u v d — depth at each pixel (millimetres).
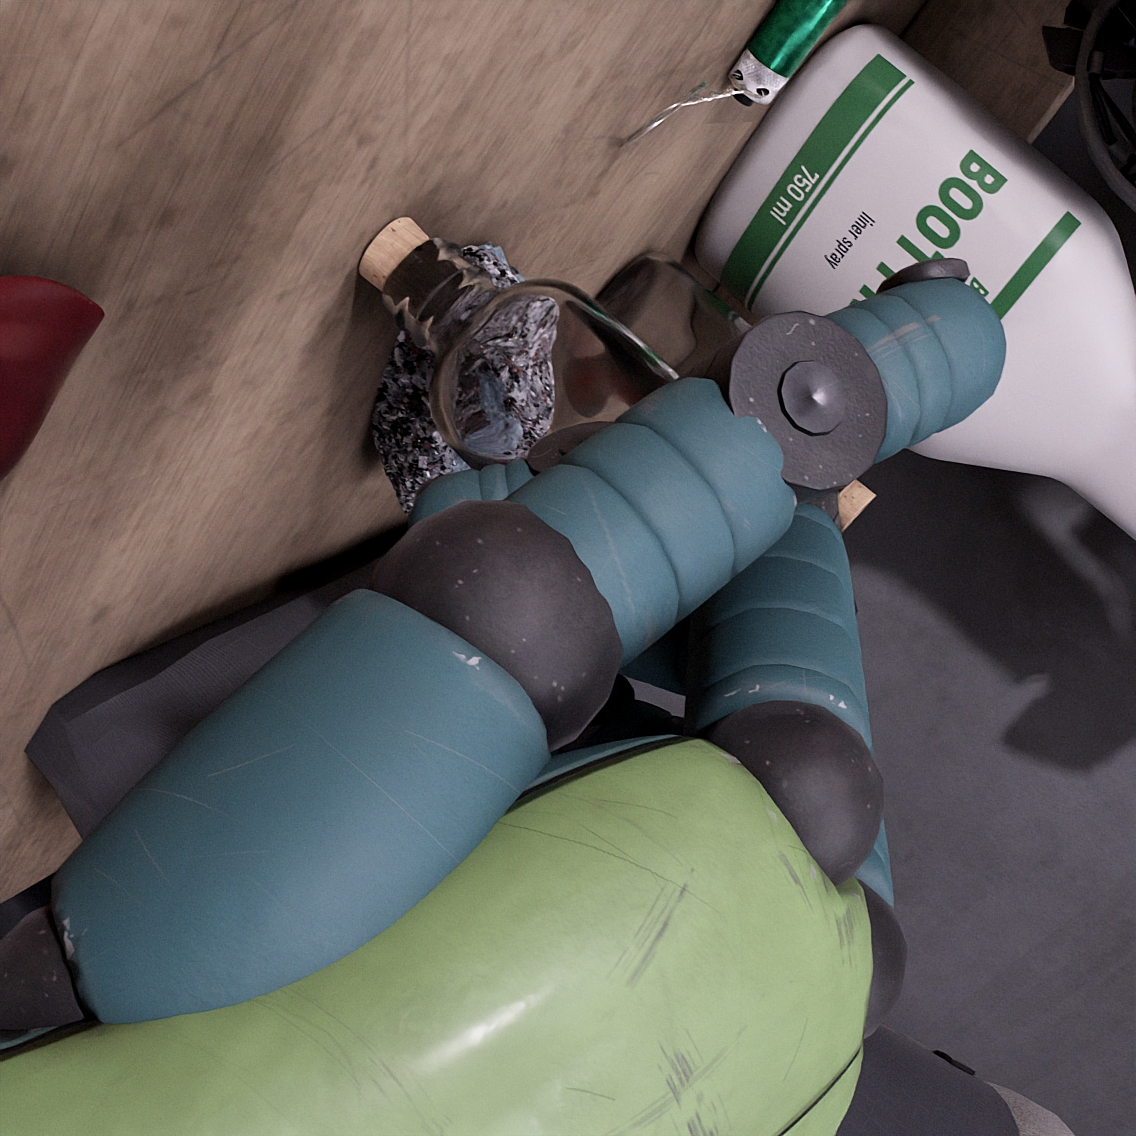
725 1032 93
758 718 109
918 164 381
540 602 106
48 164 174
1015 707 521
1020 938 538
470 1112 84
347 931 89
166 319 227
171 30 173
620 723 173
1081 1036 529
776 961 96
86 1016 89
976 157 375
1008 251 372
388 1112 82
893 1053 334
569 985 88
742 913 95
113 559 281
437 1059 84
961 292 131
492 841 96
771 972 95
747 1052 94
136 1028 86
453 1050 85
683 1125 92
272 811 92
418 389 310
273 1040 84
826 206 399
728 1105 94
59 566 263
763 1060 96
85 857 96
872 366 123
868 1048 330
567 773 101
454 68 240
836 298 408
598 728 173
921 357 125
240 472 300
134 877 92
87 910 92
